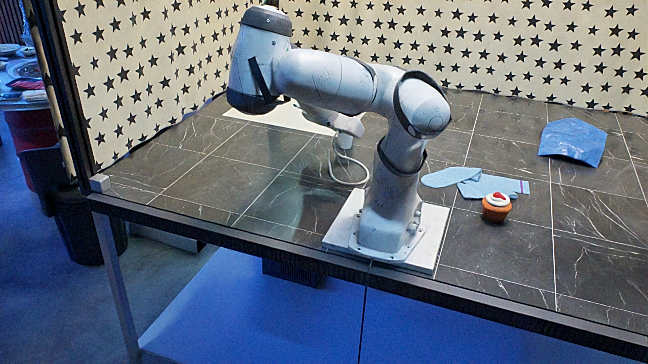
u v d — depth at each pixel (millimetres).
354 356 1775
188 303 1972
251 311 1945
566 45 1958
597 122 1907
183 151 1602
